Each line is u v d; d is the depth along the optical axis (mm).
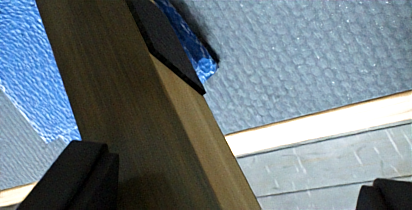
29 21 296
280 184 1623
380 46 243
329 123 279
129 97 102
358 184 1496
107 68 108
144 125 98
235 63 282
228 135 314
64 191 74
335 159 1485
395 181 87
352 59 253
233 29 272
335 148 1466
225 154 107
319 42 255
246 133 307
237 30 271
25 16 294
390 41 240
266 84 281
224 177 97
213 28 277
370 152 1424
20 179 432
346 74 258
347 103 266
